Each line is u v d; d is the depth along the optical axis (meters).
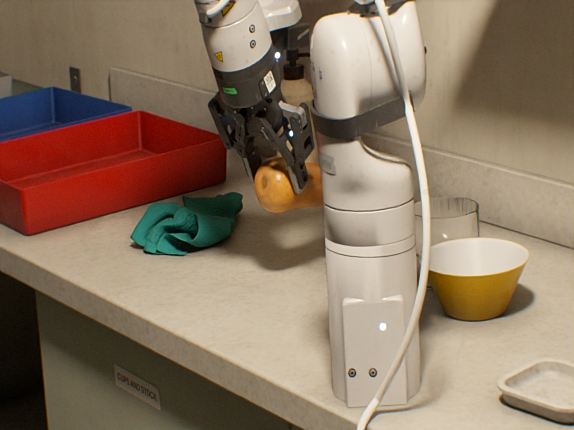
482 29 2.048
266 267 1.985
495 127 2.060
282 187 1.862
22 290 2.795
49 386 2.160
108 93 2.910
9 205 2.208
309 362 1.681
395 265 1.535
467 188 2.103
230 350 1.730
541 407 1.500
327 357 1.690
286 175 1.865
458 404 1.551
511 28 2.003
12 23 3.193
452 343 1.701
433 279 1.750
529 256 1.759
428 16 2.131
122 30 2.826
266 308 1.846
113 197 2.251
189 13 2.630
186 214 2.065
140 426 1.957
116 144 2.543
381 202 1.516
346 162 1.503
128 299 1.911
